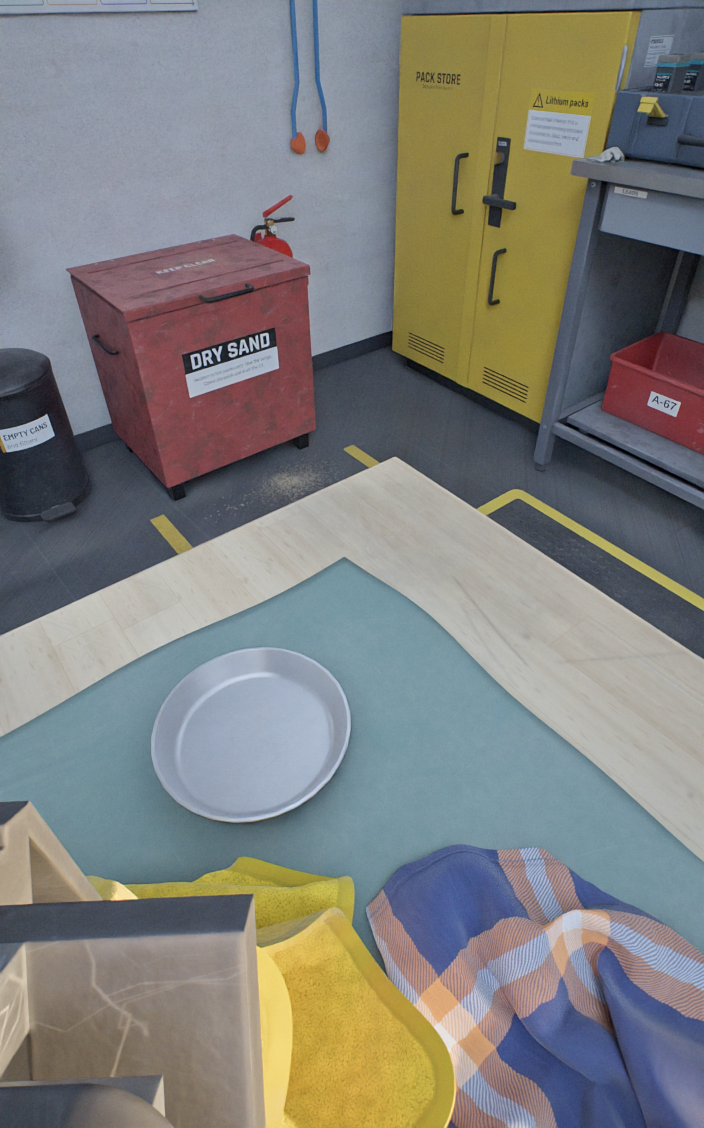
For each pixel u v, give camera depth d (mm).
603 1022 254
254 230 2080
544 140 1708
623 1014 242
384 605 437
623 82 1517
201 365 1770
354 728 364
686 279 2021
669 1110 216
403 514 520
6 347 1895
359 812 326
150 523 1893
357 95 2172
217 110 1923
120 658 409
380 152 2338
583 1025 247
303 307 1881
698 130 1354
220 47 1842
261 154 2073
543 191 1771
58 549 1809
